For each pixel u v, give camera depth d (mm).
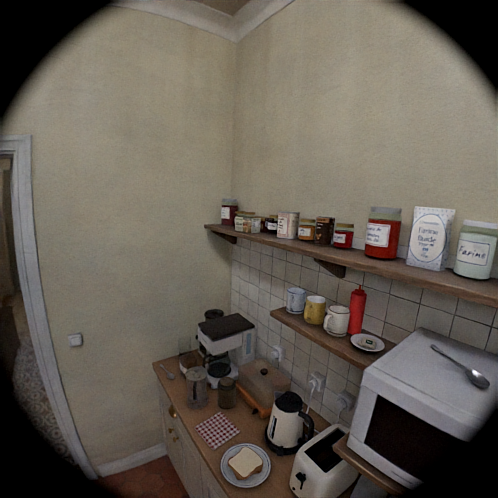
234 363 1478
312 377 1147
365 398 566
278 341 1394
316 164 1096
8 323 2307
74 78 1046
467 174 652
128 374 1485
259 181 1431
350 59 903
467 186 656
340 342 861
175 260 1547
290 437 956
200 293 1696
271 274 1397
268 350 1477
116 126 1214
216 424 1092
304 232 1064
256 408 1164
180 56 1322
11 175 1078
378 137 860
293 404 975
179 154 1441
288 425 950
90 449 1388
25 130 972
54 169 1086
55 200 1114
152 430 1650
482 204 629
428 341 684
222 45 1452
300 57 1102
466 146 644
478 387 475
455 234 695
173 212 1485
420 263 696
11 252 4260
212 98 1490
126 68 1176
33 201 1056
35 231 1080
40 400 2011
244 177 1547
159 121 1337
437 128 701
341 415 1070
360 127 911
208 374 1387
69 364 1266
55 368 1203
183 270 1591
